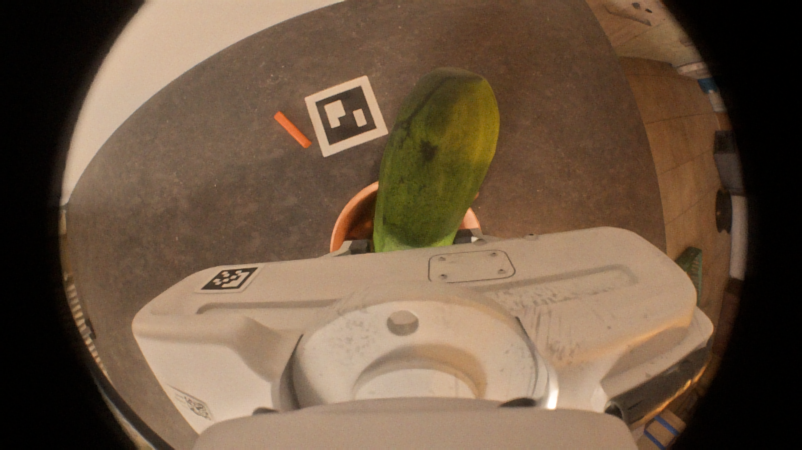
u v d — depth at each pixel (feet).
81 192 1.245
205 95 1.323
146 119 1.291
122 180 1.306
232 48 1.309
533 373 0.213
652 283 0.220
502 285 0.286
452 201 0.403
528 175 1.488
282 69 1.350
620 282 0.253
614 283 0.254
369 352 0.207
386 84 1.398
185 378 0.196
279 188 1.405
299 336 0.231
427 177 0.375
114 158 1.281
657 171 4.671
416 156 0.371
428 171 0.371
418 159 0.371
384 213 0.446
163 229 1.366
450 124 0.338
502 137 1.461
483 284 0.286
